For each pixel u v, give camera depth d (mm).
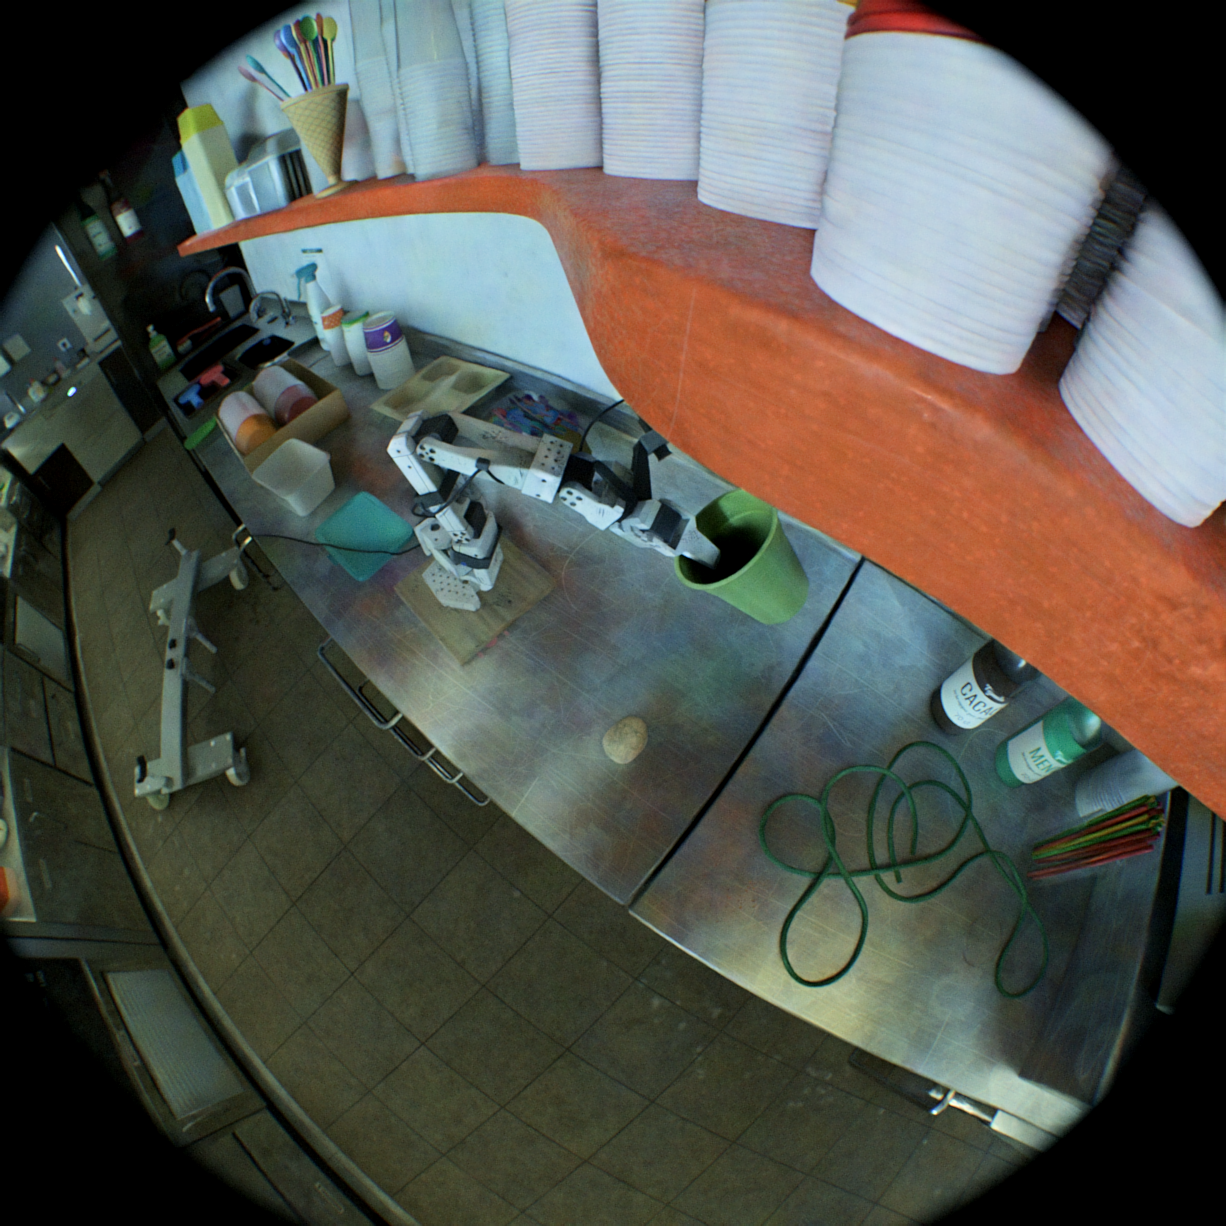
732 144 178
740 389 167
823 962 403
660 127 239
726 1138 831
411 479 448
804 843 475
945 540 153
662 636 608
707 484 738
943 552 157
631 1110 906
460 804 1412
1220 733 91
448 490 471
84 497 2367
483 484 750
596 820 498
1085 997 270
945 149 72
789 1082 921
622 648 601
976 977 359
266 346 1253
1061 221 72
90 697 1552
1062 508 109
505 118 398
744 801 503
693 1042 1025
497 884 1288
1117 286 82
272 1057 892
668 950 1182
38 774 905
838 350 131
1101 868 385
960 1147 666
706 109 173
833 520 183
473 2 279
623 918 1236
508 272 692
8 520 1465
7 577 1239
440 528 592
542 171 321
